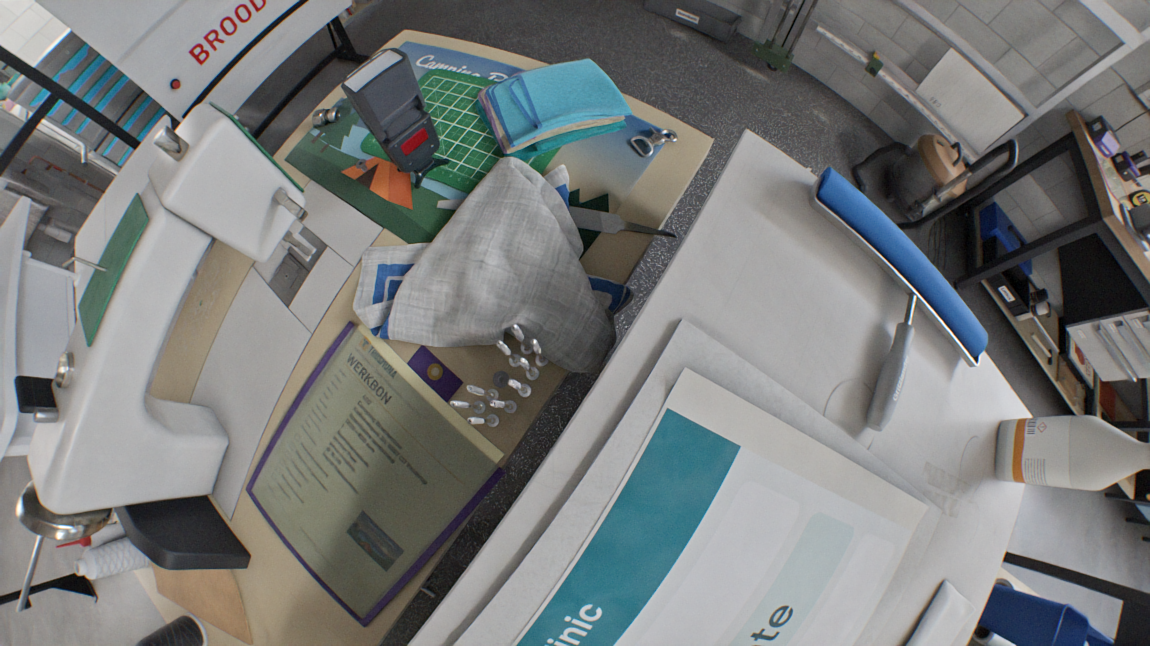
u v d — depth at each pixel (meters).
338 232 0.426
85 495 0.141
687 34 1.568
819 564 0.241
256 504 0.343
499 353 0.392
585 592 0.244
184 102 0.774
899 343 0.268
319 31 1.711
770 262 0.307
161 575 0.292
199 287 0.415
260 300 0.408
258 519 0.341
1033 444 0.198
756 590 0.239
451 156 0.443
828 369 0.286
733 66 1.512
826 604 0.229
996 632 0.480
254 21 0.824
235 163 0.218
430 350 0.393
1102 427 0.129
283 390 0.382
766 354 0.289
